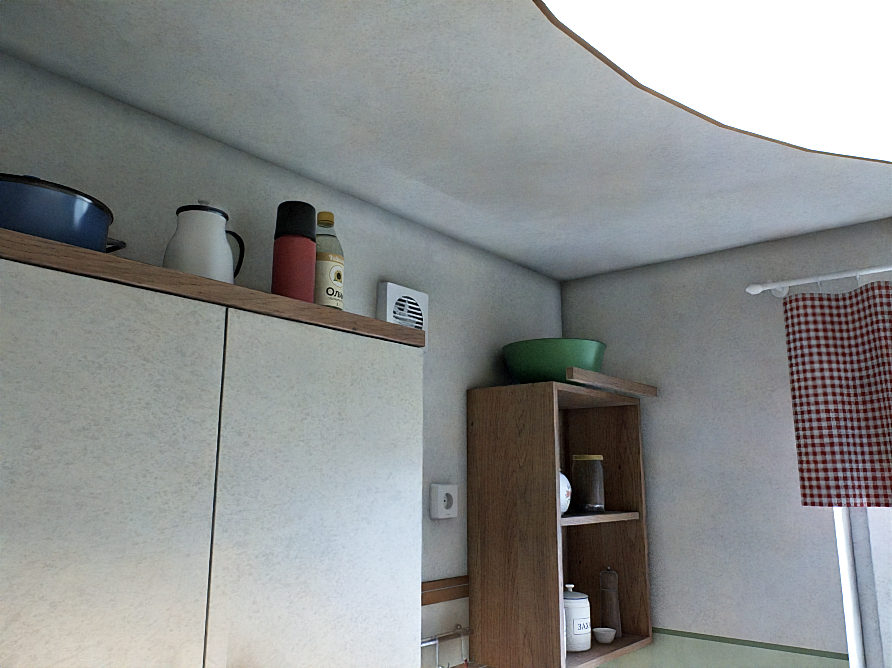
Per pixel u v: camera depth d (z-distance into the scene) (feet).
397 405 3.869
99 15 3.204
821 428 5.360
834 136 0.550
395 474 3.790
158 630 2.695
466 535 5.788
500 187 5.084
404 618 3.708
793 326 5.602
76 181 3.688
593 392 5.983
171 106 3.987
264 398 3.201
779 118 0.529
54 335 2.538
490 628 5.511
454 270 6.112
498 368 6.439
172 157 4.139
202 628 2.833
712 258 6.511
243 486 3.060
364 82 3.741
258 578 3.060
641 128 4.225
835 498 5.240
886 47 0.560
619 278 7.085
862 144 0.557
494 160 4.654
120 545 2.625
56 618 2.427
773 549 5.807
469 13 3.185
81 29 3.305
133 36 3.356
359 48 3.446
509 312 6.695
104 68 3.619
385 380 3.821
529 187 5.083
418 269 5.740
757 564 5.866
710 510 6.174
